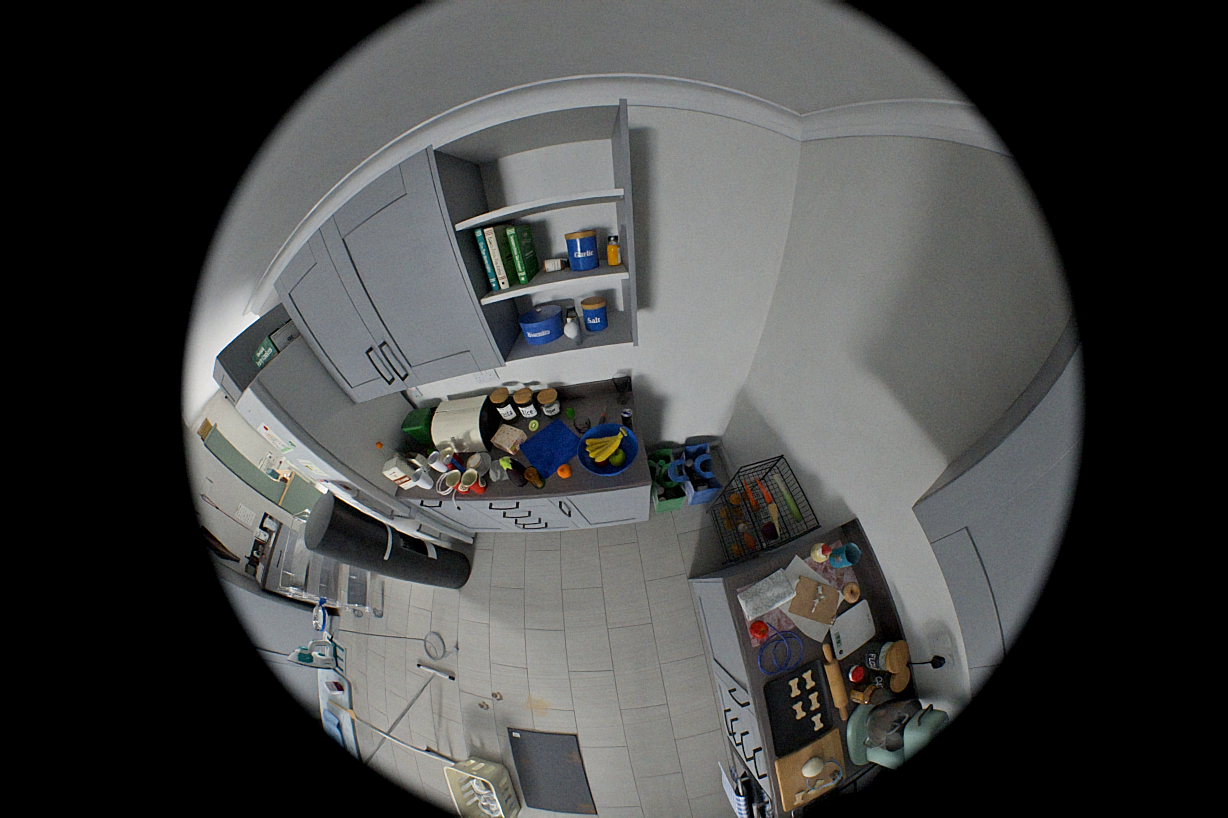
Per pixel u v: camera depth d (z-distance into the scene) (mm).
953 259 165
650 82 295
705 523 1553
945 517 153
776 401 1130
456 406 1036
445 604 1017
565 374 1181
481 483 855
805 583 538
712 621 806
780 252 822
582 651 931
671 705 645
